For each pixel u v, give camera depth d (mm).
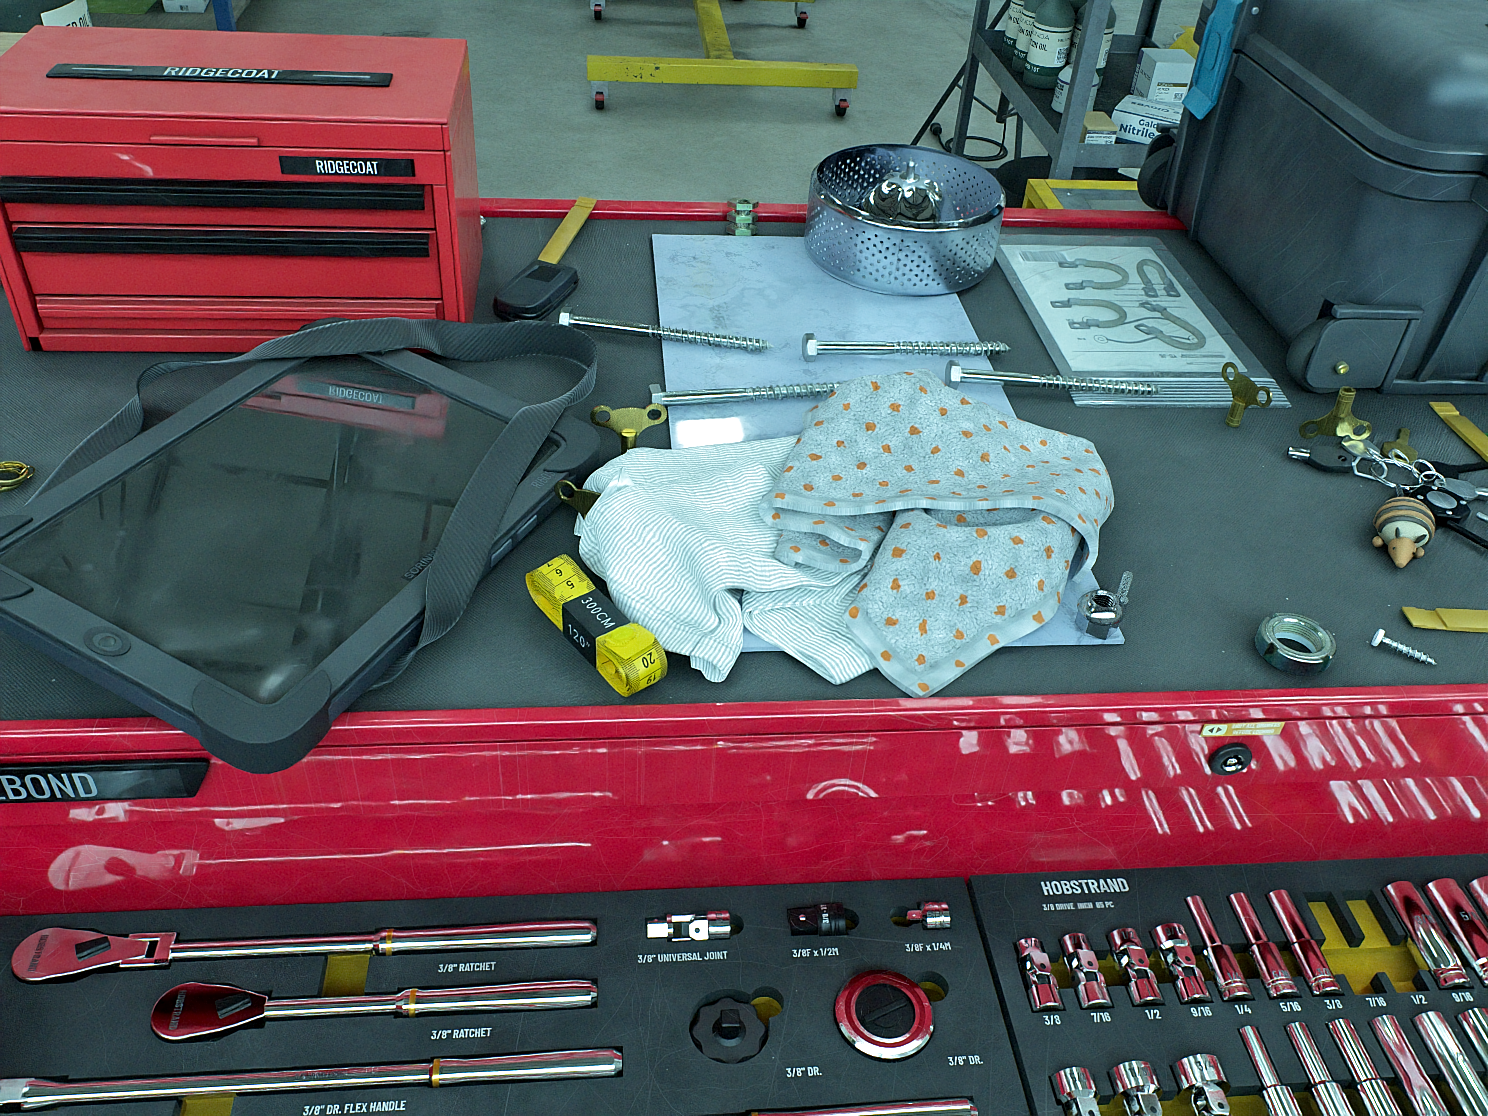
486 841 650
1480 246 793
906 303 927
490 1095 592
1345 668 646
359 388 724
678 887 690
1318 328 834
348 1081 591
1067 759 624
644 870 678
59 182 734
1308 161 853
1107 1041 633
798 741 597
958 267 974
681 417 787
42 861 628
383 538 636
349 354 747
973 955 668
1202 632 662
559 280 896
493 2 4968
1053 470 696
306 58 801
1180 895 706
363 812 600
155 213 758
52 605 563
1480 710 630
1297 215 869
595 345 807
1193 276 1002
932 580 631
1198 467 785
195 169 739
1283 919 695
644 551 637
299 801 591
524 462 694
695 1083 602
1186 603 680
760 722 586
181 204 745
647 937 665
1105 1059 625
